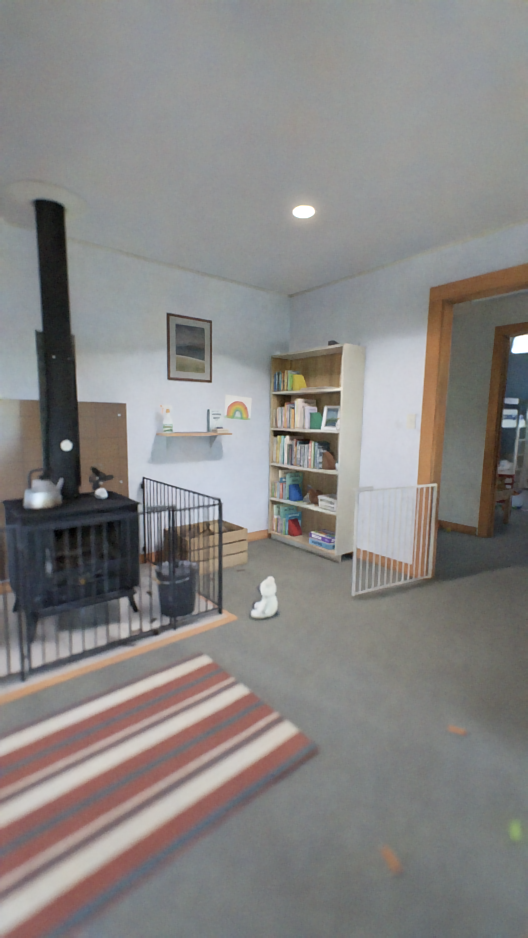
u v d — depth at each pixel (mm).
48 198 2323
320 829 1278
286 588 3034
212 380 3708
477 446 4420
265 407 4110
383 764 1515
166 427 3364
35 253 2781
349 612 2676
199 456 3710
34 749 1559
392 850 1223
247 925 1044
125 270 3145
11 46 1423
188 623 2480
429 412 3085
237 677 1996
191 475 3681
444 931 1041
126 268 3148
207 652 2203
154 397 3392
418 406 3169
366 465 3578
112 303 3113
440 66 1470
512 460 7878
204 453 3738
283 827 1282
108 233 2811
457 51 1413
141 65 1479
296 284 3805
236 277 3637
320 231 2728
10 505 2400
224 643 2291
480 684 1979
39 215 2352
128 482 3295
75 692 1881
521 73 1502
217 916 1061
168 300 3377
